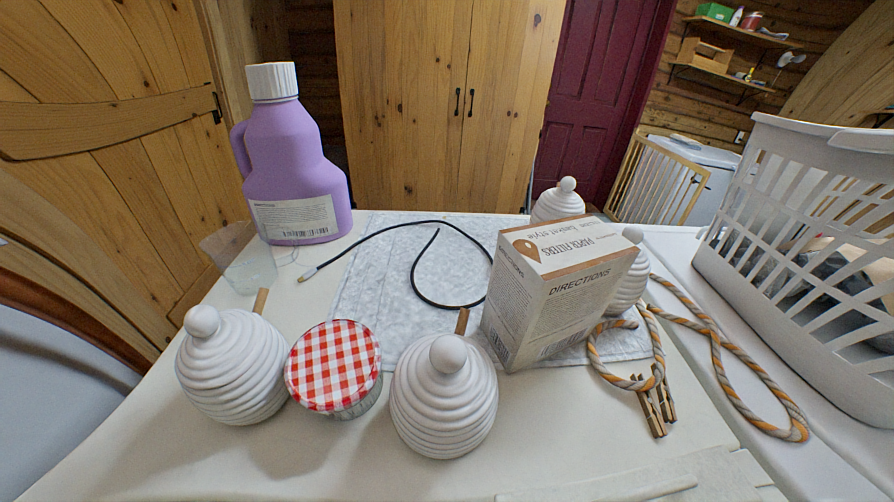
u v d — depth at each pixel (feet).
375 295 1.194
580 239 0.810
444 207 5.612
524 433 0.781
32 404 0.774
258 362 0.648
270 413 0.715
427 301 1.170
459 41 3.857
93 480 0.547
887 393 0.726
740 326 1.149
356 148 4.741
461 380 0.603
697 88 6.247
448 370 0.565
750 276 1.143
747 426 0.772
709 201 6.113
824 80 5.662
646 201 6.911
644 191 6.983
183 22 2.658
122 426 0.632
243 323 0.674
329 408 0.625
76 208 1.865
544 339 0.868
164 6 2.416
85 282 1.867
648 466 0.671
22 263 1.586
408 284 1.267
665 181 6.223
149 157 2.500
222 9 3.132
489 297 0.961
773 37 5.175
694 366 1.023
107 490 0.535
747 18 4.875
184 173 3.049
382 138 4.677
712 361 0.999
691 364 1.040
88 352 0.966
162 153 2.667
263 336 0.691
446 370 0.565
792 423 0.767
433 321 1.106
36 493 0.534
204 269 3.497
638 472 0.658
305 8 4.858
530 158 5.097
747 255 1.160
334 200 1.388
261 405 0.658
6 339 0.766
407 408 0.584
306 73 5.636
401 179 5.173
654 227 1.956
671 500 0.594
